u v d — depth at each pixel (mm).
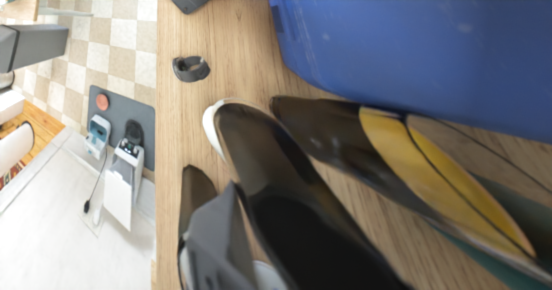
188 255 82
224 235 87
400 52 154
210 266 77
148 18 1222
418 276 176
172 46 320
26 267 691
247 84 251
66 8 1764
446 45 146
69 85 1530
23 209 859
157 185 292
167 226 275
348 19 170
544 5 136
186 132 282
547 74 132
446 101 142
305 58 188
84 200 902
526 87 133
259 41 253
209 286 76
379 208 187
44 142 1567
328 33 175
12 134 1577
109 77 1310
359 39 165
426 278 175
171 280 263
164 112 306
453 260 171
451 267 171
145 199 921
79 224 812
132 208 887
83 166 1095
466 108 139
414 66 150
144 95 1131
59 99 1566
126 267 702
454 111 141
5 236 769
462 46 143
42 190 944
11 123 1912
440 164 142
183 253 188
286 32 205
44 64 1789
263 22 254
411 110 149
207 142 264
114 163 960
